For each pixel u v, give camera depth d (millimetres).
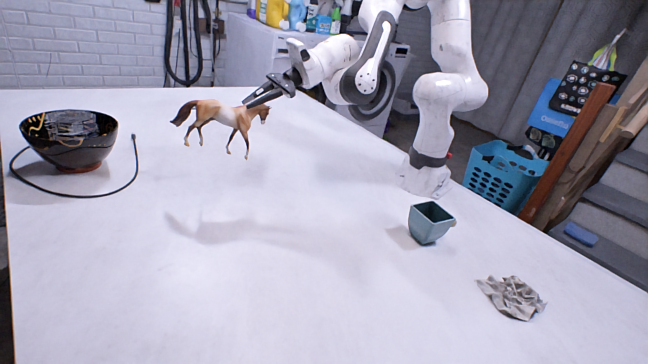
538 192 1612
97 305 584
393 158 1362
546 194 1590
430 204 942
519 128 4195
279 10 2286
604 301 851
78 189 834
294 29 2389
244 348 567
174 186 918
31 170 862
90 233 720
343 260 795
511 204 2069
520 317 743
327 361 575
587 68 2115
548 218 1664
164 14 2526
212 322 597
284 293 680
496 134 4381
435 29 1000
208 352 550
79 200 800
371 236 895
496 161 2449
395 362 598
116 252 689
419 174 1112
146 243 725
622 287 916
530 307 753
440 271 828
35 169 869
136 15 2421
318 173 1135
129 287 626
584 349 707
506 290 796
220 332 583
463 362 625
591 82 2126
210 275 684
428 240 886
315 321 638
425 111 1005
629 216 1794
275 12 2285
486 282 822
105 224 750
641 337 769
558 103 2249
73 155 824
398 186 1165
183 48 2639
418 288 764
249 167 1082
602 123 1443
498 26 4135
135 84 2632
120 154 1004
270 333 600
